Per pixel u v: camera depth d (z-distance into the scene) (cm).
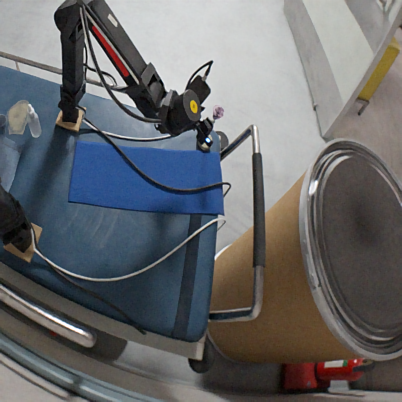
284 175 144.2
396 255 34.3
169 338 52.7
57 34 245.7
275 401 53.2
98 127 86.8
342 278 37.4
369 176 51.0
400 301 27.2
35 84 100.0
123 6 270.3
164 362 91.5
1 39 245.5
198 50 224.4
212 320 50.2
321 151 59.7
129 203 69.9
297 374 69.3
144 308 52.7
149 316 51.4
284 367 74.7
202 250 59.9
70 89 75.2
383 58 128.3
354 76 125.9
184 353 49.7
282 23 247.4
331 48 159.2
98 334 102.6
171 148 80.3
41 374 35.7
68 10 55.7
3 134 75.9
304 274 44.4
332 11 161.0
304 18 210.8
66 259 61.3
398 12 84.8
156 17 256.6
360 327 28.9
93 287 56.6
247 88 193.9
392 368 39.4
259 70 205.5
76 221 67.6
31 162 79.4
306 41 203.1
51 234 65.4
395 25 89.1
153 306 52.7
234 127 172.3
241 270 77.7
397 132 142.6
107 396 33.2
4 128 74.9
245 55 218.0
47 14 267.1
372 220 43.0
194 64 213.8
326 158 59.6
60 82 207.8
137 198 70.7
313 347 38.7
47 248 63.1
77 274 58.9
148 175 74.9
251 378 77.8
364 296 32.5
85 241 64.1
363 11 119.7
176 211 67.4
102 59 222.1
